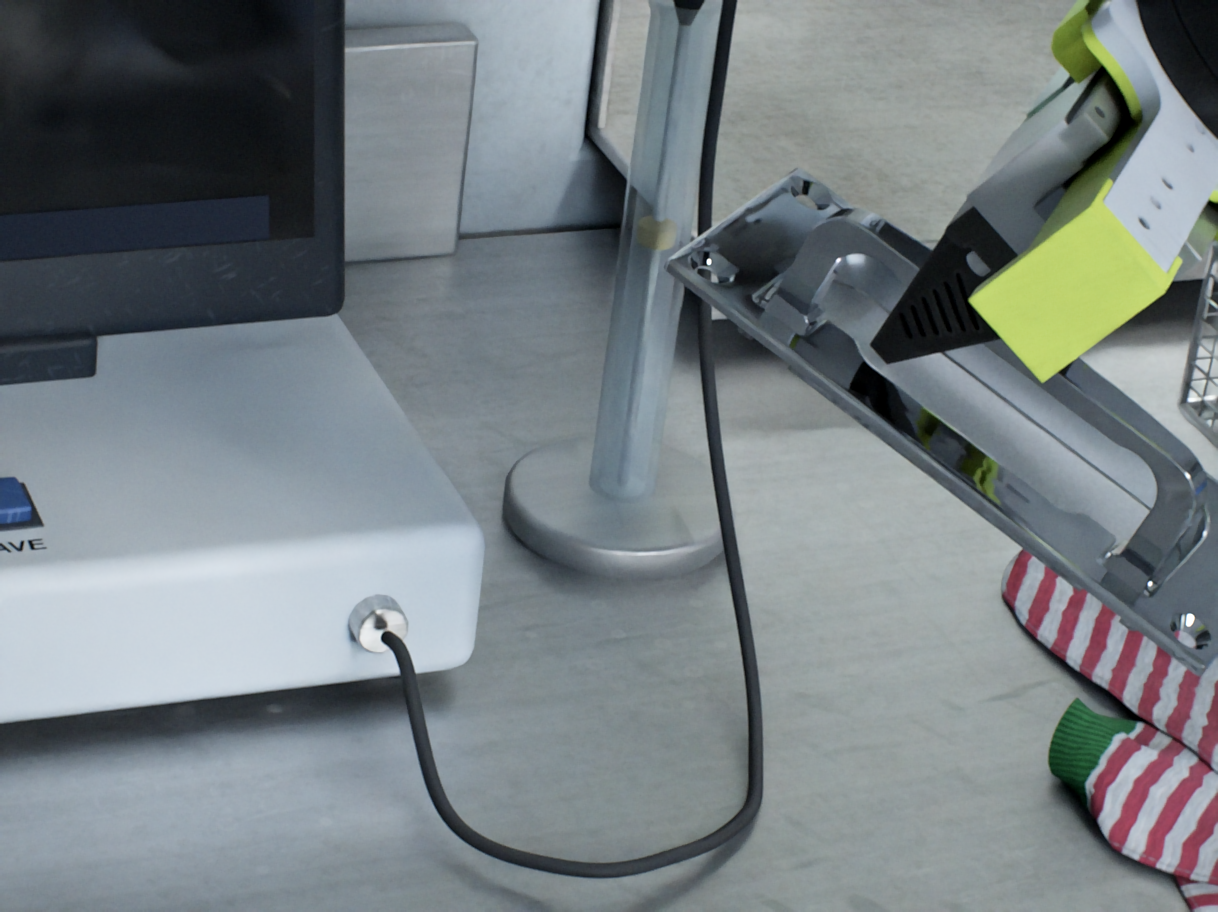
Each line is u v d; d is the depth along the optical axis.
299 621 0.964
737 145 1.283
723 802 0.966
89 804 0.931
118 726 0.966
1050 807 0.982
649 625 1.046
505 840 0.939
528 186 1.288
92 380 1.025
